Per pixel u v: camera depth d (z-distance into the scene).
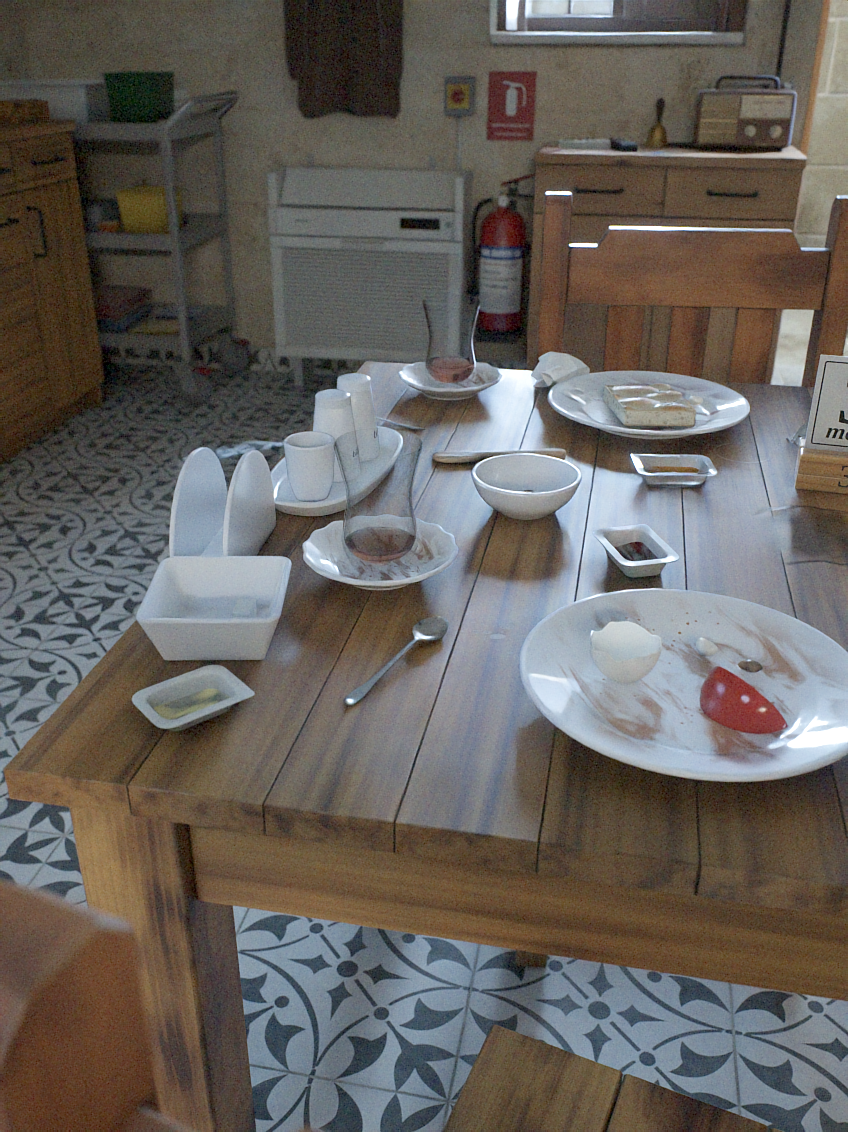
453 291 3.406
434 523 0.847
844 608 0.722
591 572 0.770
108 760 0.571
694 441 1.016
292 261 3.477
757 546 0.809
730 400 1.071
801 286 1.323
